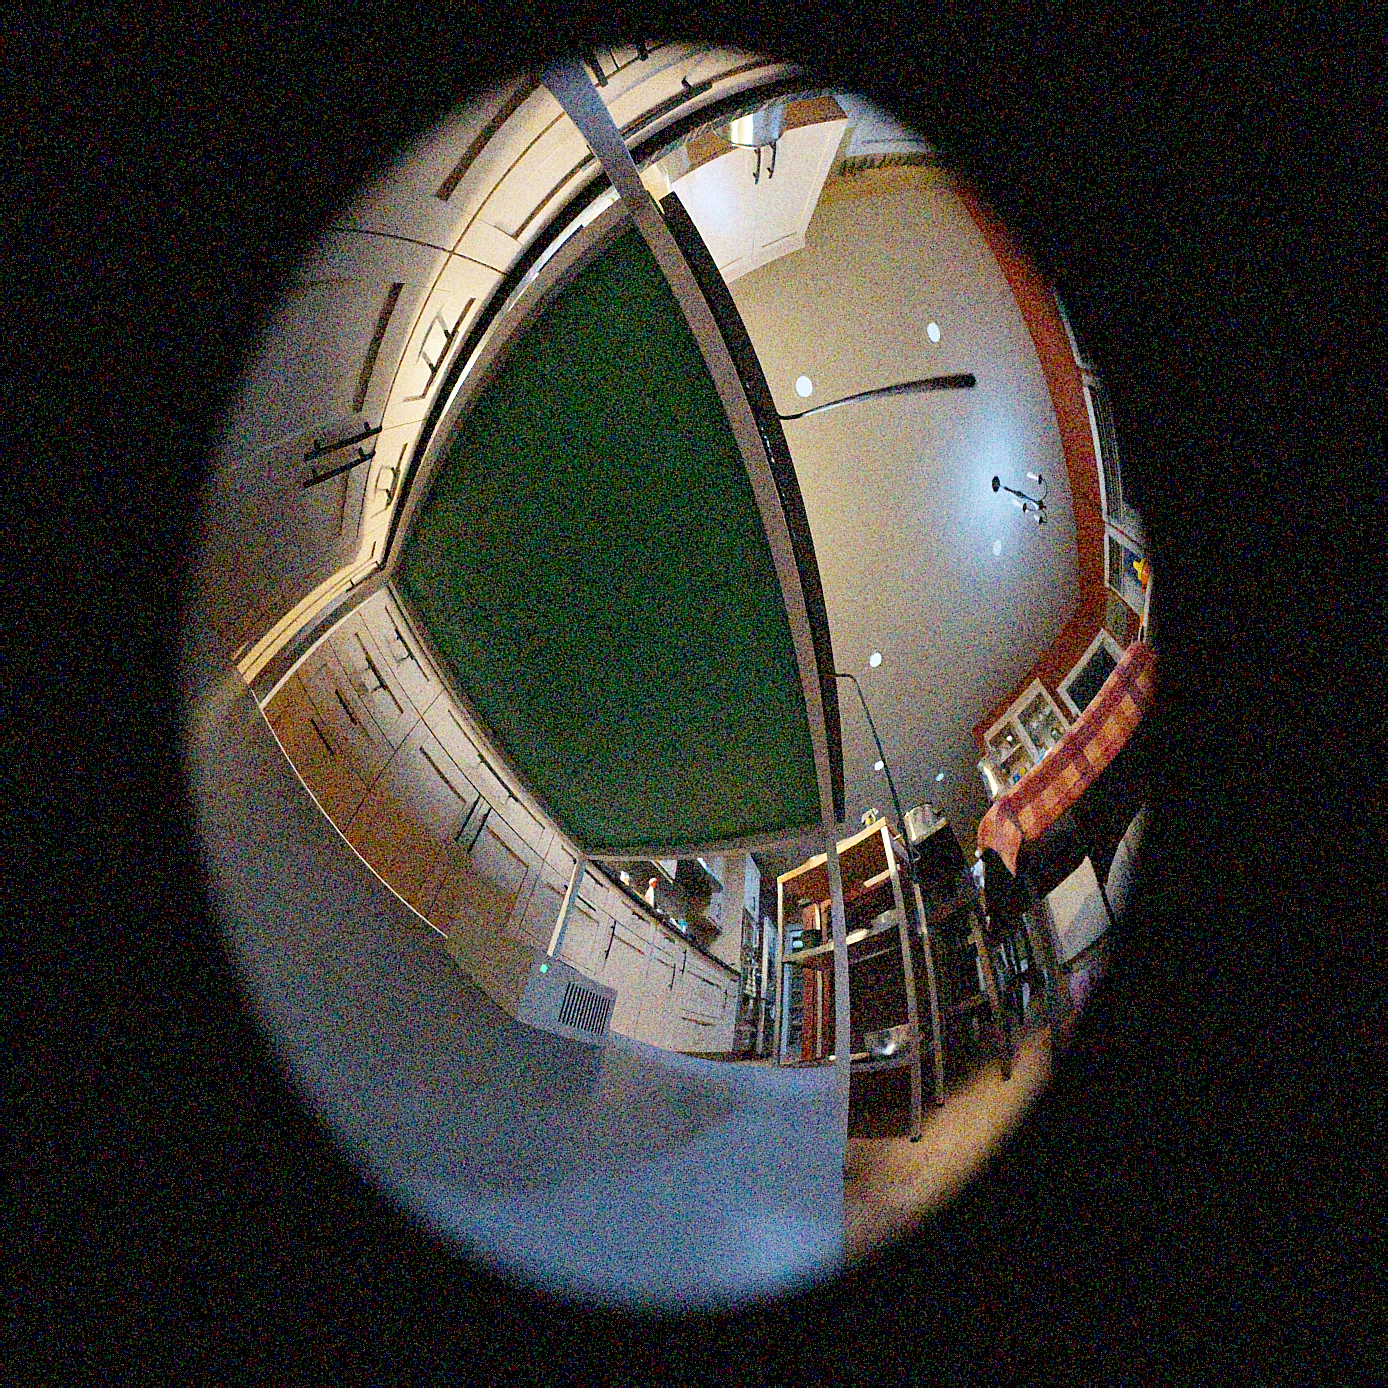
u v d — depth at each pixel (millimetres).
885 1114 347
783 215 589
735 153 276
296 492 210
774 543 446
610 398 408
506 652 769
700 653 632
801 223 636
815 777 744
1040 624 1430
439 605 743
